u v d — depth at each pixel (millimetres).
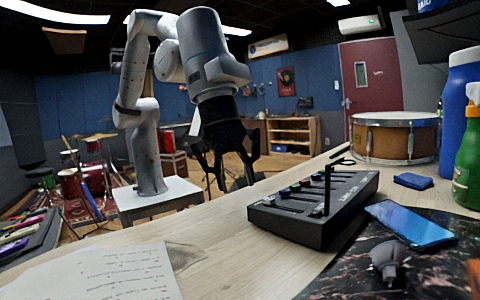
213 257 283
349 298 168
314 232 271
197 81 399
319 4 3254
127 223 764
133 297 184
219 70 372
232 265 263
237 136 418
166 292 201
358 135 686
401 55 1464
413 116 631
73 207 2309
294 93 4658
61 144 3355
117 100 822
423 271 178
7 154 2460
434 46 763
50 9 2083
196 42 404
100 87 3944
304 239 285
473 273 133
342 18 3606
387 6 2892
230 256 285
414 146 526
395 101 3112
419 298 155
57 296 188
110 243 295
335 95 4011
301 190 402
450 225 239
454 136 364
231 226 372
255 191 530
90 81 3767
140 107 891
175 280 226
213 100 403
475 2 430
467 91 293
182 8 2806
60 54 3209
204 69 397
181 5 2700
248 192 527
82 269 221
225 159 4932
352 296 169
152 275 231
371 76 3364
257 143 430
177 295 198
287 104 4851
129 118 853
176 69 465
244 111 5860
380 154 598
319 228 265
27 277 219
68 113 3455
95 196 2803
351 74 3632
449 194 322
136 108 876
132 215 780
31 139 2866
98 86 3910
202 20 412
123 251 277
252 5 3306
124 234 333
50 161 3184
